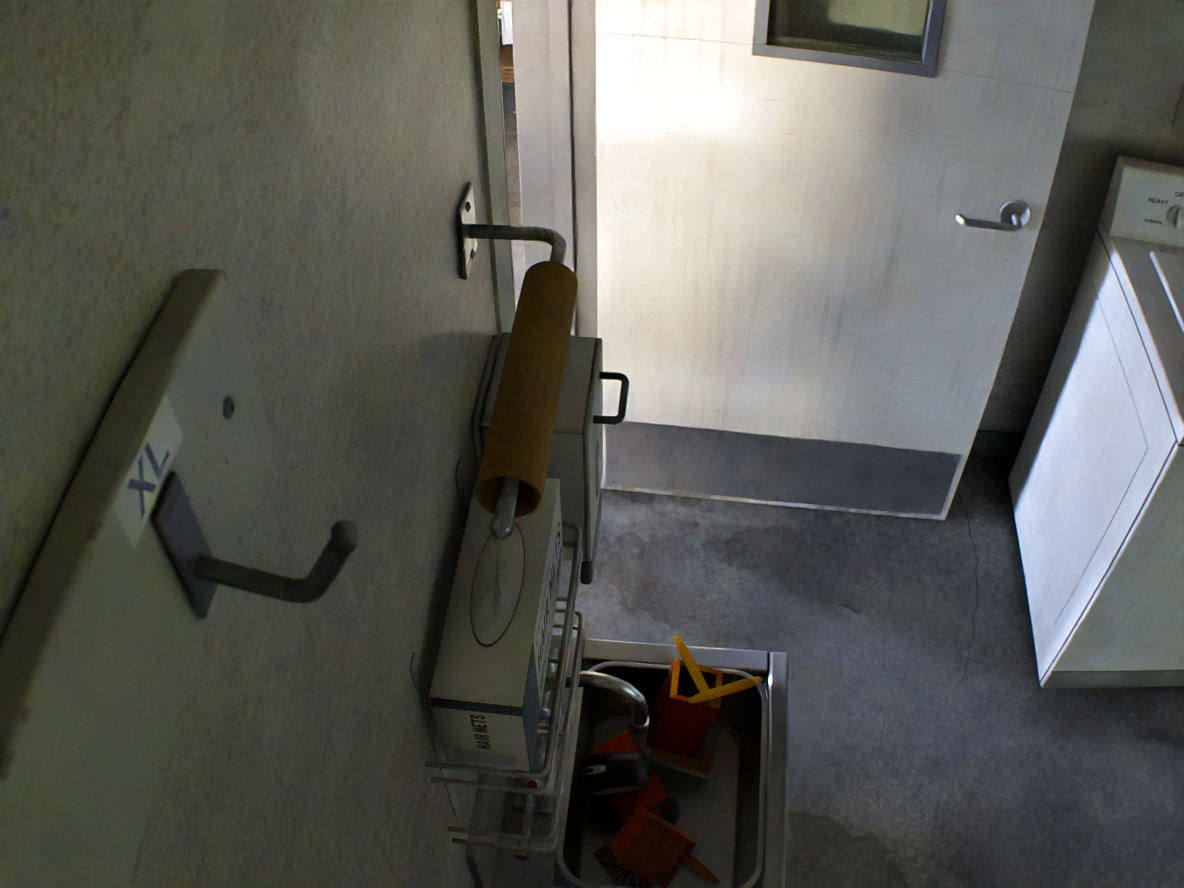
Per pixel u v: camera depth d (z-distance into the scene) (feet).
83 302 1.019
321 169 1.740
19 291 0.891
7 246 0.860
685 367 7.990
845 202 6.721
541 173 7.083
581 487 3.425
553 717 2.951
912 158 6.388
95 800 0.948
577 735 4.536
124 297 1.111
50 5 0.854
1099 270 6.977
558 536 3.265
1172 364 5.868
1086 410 7.163
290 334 1.675
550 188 7.166
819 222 6.870
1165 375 5.811
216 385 1.250
